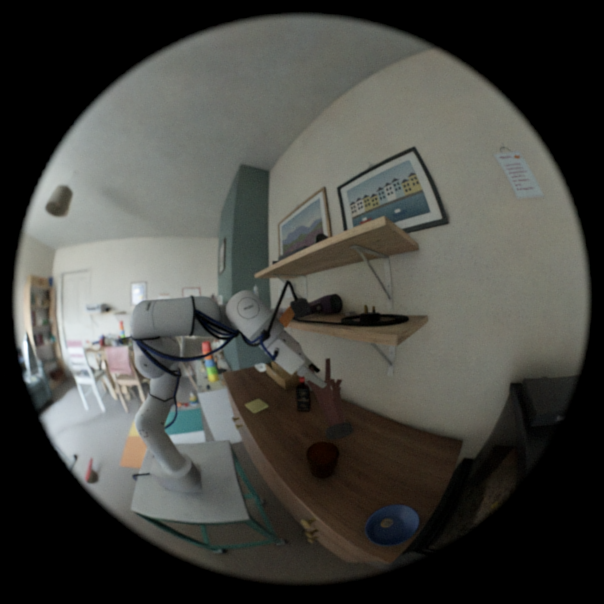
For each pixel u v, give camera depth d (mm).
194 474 205
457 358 295
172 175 924
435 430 297
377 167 434
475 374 239
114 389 964
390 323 311
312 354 841
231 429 996
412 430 343
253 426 467
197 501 126
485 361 221
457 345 299
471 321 269
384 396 487
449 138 185
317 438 407
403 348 444
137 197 951
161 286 2091
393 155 365
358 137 466
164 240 2089
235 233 1086
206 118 491
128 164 497
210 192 1389
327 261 550
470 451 157
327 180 667
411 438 310
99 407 595
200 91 251
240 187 1091
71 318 825
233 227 1076
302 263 563
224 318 350
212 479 228
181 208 1511
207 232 2387
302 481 235
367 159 467
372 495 157
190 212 1665
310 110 583
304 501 169
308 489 207
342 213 603
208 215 1865
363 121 414
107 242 1350
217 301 1092
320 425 474
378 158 428
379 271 512
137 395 1251
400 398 433
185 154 752
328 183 664
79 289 998
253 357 1138
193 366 2339
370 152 446
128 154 406
